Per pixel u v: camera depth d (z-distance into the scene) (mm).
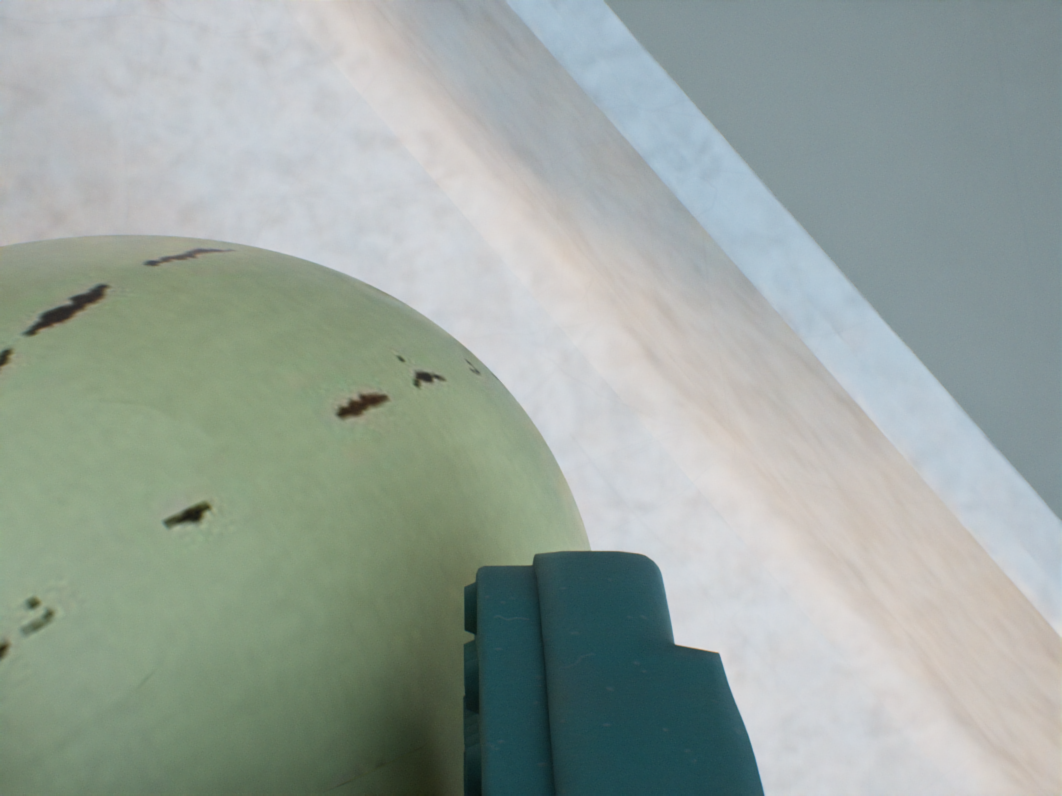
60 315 142
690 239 244
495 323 276
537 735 105
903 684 269
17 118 275
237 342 145
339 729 133
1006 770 265
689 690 108
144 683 124
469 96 268
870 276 289
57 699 121
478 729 117
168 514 131
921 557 248
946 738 268
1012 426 286
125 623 125
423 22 265
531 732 105
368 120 281
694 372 266
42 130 275
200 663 127
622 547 271
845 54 297
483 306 276
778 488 268
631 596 118
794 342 240
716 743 104
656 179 242
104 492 130
